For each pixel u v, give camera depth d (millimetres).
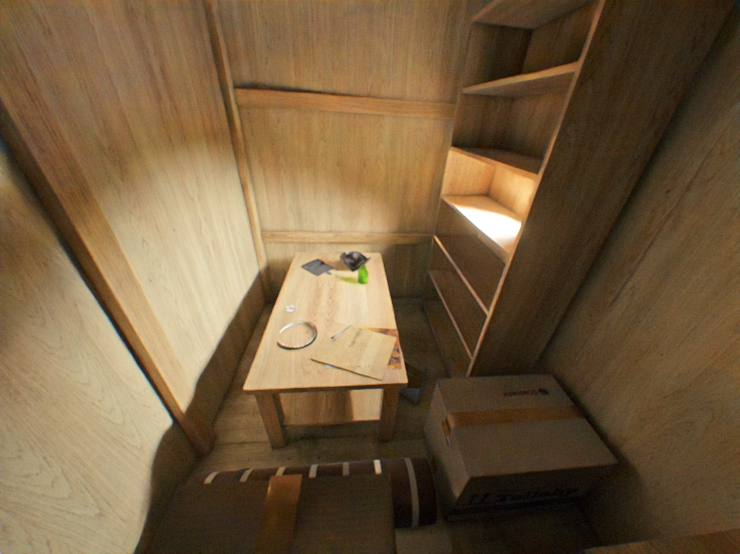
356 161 1519
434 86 1361
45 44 518
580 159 703
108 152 657
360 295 1328
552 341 1117
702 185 637
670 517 699
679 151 682
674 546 484
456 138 1360
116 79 678
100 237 599
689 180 662
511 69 1224
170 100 885
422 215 1730
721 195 604
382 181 1592
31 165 479
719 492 605
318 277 1450
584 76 603
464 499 825
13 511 468
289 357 970
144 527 771
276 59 1247
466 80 1231
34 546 499
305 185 1563
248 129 1387
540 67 1108
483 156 1065
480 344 1060
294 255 1799
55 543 535
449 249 1477
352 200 1636
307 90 1322
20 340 480
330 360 963
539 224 796
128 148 717
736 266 580
